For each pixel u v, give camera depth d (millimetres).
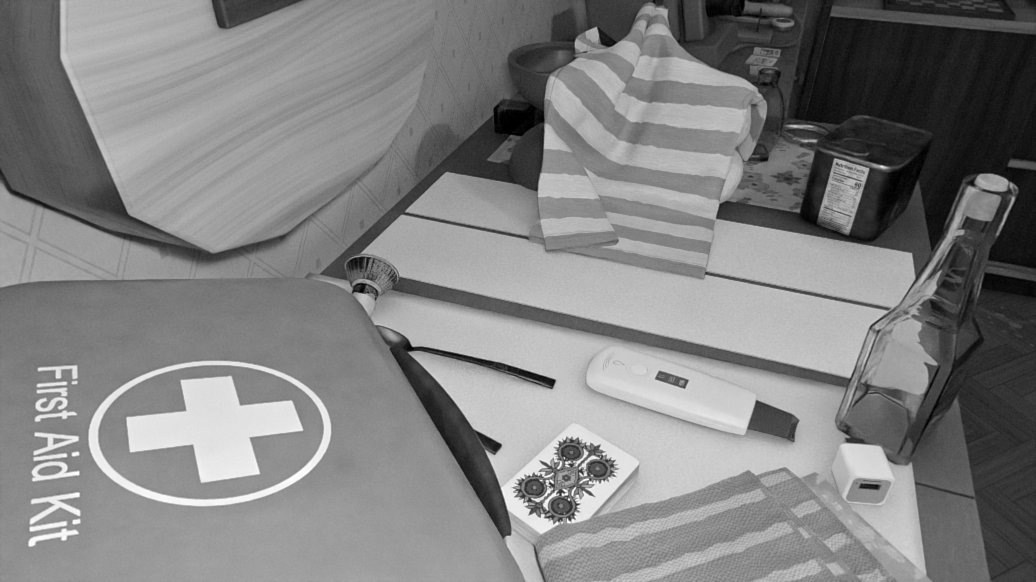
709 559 412
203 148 399
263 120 441
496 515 292
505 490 454
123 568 211
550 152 732
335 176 527
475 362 568
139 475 244
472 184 839
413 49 598
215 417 278
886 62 1816
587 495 451
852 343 600
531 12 1197
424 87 895
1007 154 1832
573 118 760
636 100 802
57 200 384
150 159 366
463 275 682
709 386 535
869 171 695
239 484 251
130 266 523
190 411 277
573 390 554
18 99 341
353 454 279
